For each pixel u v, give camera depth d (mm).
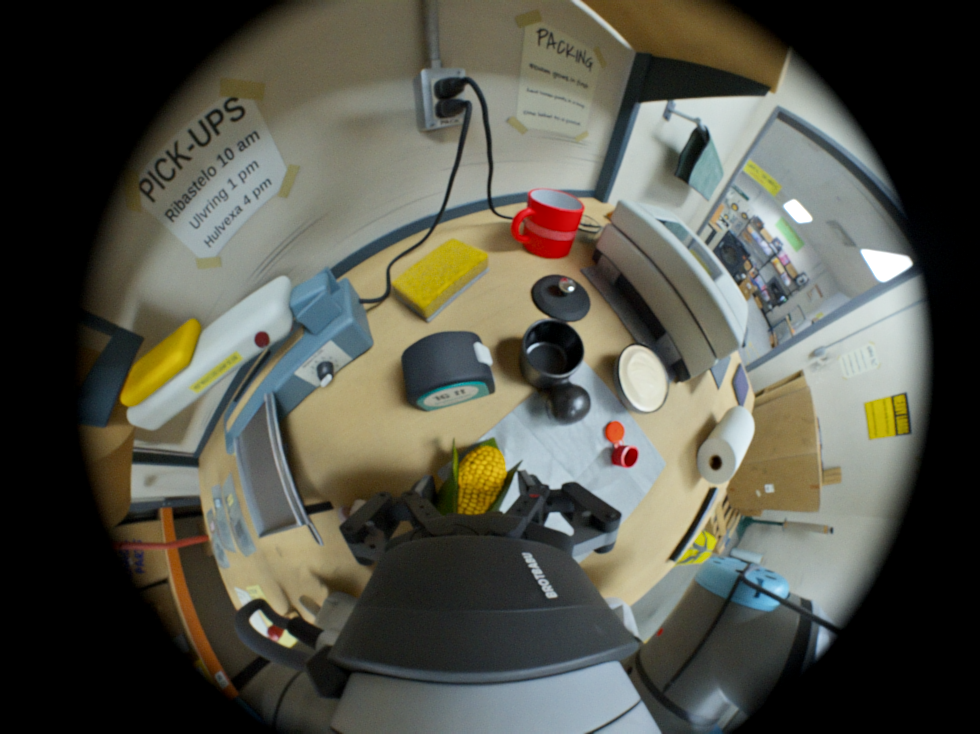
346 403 206
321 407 200
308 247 188
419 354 158
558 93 103
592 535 69
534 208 225
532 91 100
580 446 204
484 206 336
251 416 117
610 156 267
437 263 239
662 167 330
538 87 91
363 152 118
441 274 232
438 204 296
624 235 216
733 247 1517
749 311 1971
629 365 200
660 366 207
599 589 128
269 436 106
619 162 271
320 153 72
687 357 202
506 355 237
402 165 181
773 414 474
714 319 140
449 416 211
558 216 219
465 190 294
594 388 227
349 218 208
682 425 214
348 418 200
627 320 260
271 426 114
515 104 128
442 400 179
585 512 82
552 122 178
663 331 231
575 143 242
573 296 261
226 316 57
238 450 86
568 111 148
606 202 417
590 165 318
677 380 238
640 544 153
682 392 231
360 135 88
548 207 211
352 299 193
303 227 151
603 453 201
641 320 263
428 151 179
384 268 281
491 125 168
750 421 131
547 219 229
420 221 294
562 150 260
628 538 160
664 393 195
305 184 95
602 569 143
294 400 177
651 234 171
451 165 227
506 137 203
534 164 287
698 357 183
